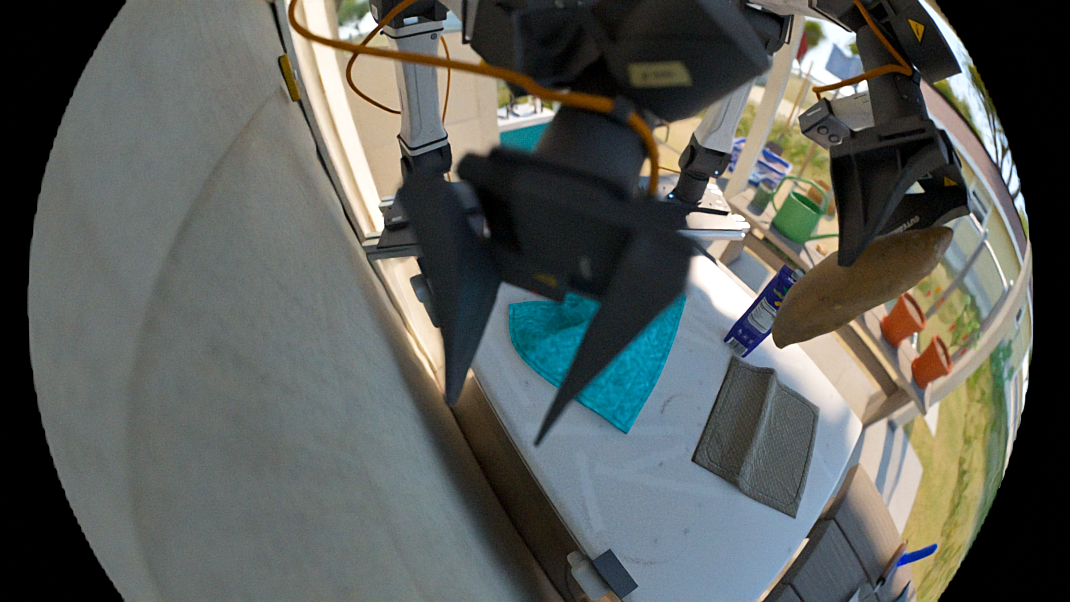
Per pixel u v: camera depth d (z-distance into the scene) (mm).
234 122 127
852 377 1213
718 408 371
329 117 1077
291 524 74
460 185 615
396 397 382
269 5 235
